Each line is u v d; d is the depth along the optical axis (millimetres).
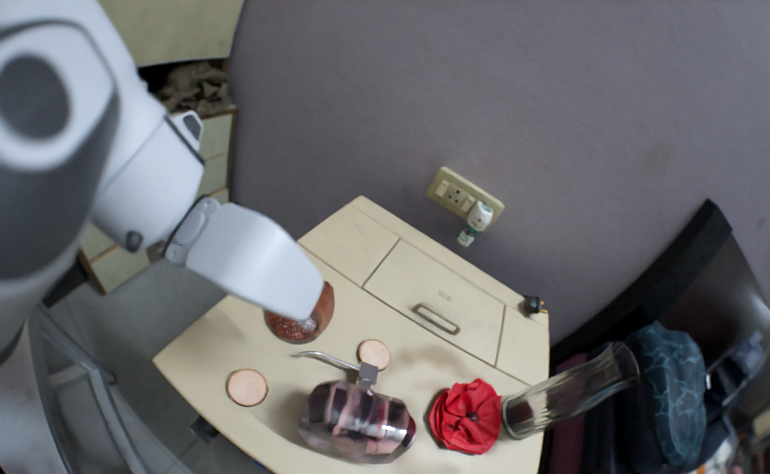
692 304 406
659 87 346
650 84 355
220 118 757
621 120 424
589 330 602
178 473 337
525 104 508
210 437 205
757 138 219
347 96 665
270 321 311
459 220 695
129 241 103
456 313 464
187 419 472
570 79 441
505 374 391
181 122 149
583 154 497
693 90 299
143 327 588
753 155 242
